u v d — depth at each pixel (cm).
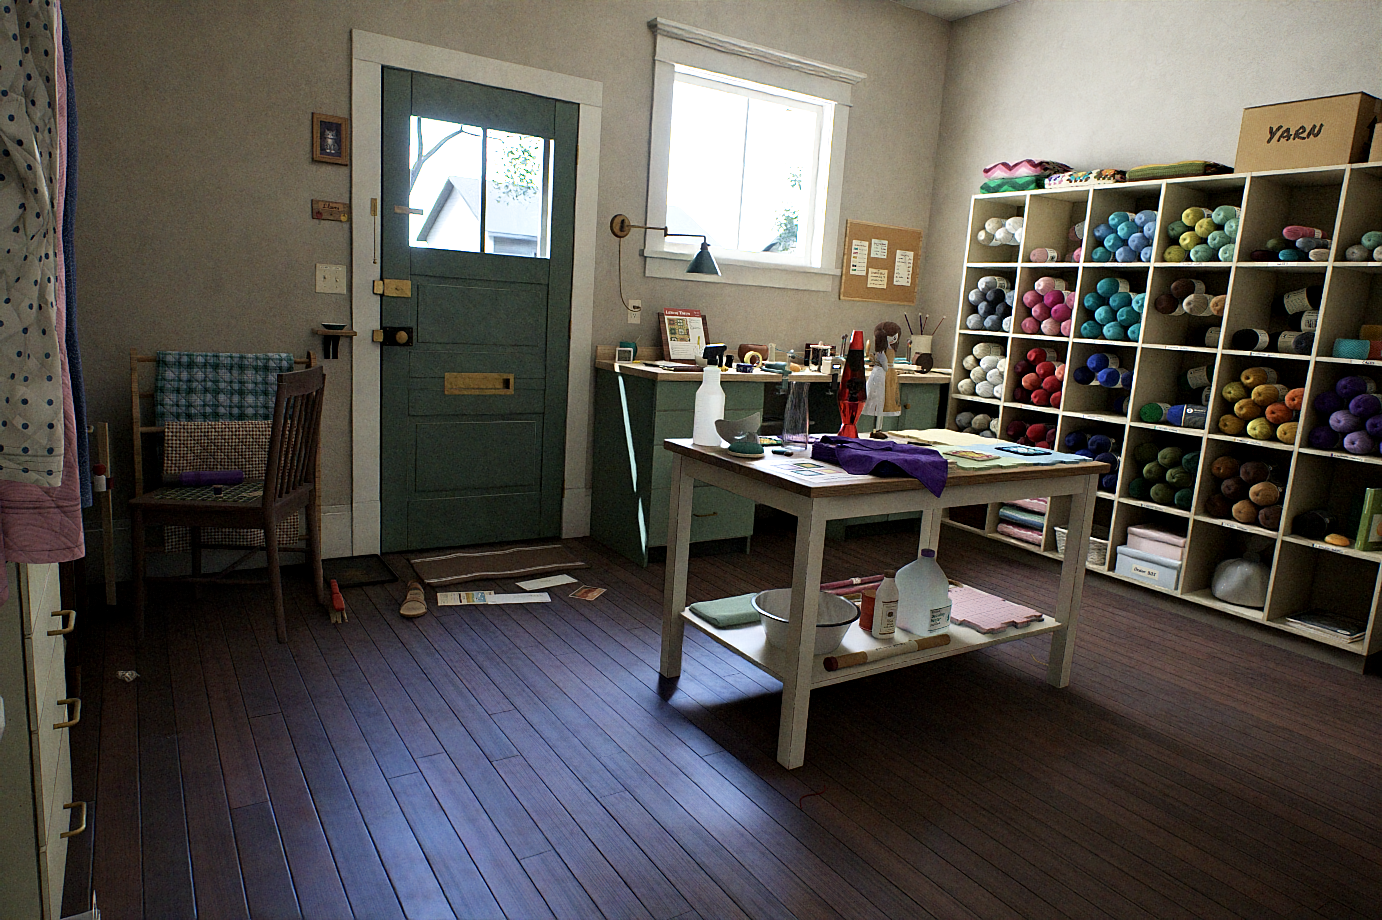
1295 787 233.7
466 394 387.9
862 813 208.2
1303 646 333.5
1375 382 324.1
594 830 194.6
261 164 330.9
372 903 167.1
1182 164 363.7
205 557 342.8
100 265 309.6
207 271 327.6
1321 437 324.9
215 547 312.9
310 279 347.2
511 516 410.4
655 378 371.9
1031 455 275.6
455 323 380.3
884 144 496.0
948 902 178.3
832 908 174.4
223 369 317.3
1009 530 445.5
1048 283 421.7
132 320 317.6
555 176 392.4
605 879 178.4
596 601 341.4
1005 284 453.8
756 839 195.3
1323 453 322.9
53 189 78.7
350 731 230.4
